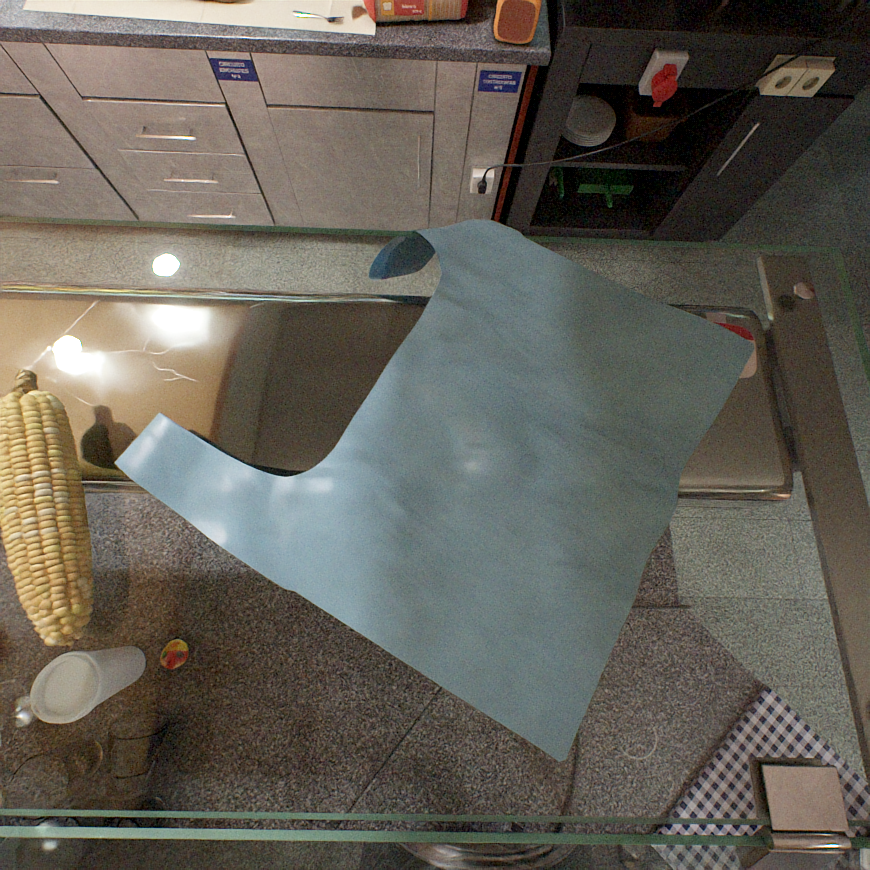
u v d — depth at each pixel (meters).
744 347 0.355
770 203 2.214
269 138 1.578
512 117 1.483
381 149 1.597
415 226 1.961
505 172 1.679
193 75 1.377
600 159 1.709
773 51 1.256
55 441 0.309
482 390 0.352
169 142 1.589
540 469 0.337
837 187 2.253
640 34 1.224
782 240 2.154
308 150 1.607
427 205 1.843
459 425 0.347
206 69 1.359
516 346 0.364
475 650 0.307
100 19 1.241
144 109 1.473
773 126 1.490
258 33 1.242
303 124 1.511
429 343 0.370
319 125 1.513
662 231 1.970
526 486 0.329
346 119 1.490
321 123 1.506
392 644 0.307
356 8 1.278
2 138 1.589
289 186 1.780
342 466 0.337
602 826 0.729
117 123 1.523
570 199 2.040
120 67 1.359
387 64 1.333
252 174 1.714
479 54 1.263
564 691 0.296
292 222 1.971
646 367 0.353
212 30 1.240
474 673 0.303
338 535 0.323
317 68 1.349
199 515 0.328
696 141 1.673
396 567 0.318
